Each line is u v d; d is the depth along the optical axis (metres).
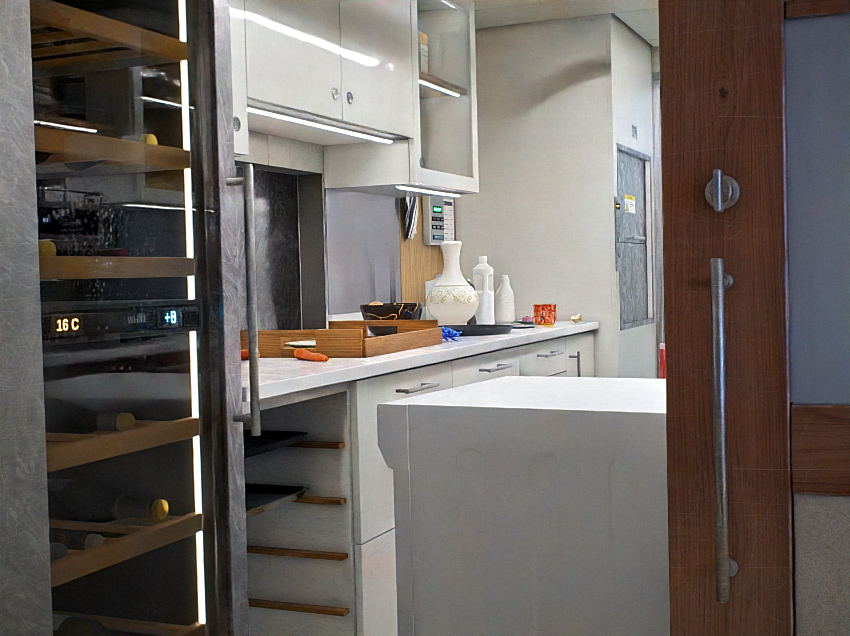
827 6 0.989
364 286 4.042
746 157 1.017
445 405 2.174
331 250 3.814
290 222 3.792
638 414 1.994
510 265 4.771
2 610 1.476
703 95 1.029
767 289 1.014
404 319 3.493
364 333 3.453
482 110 4.791
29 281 1.527
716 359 0.992
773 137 1.007
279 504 2.573
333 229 3.829
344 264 3.901
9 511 1.489
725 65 1.021
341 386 2.622
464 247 4.849
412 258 4.430
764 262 1.014
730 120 1.021
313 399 2.683
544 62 4.677
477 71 4.793
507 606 2.129
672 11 1.037
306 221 3.814
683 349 1.046
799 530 1.020
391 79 3.493
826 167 1.005
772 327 1.014
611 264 4.602
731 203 1.020
